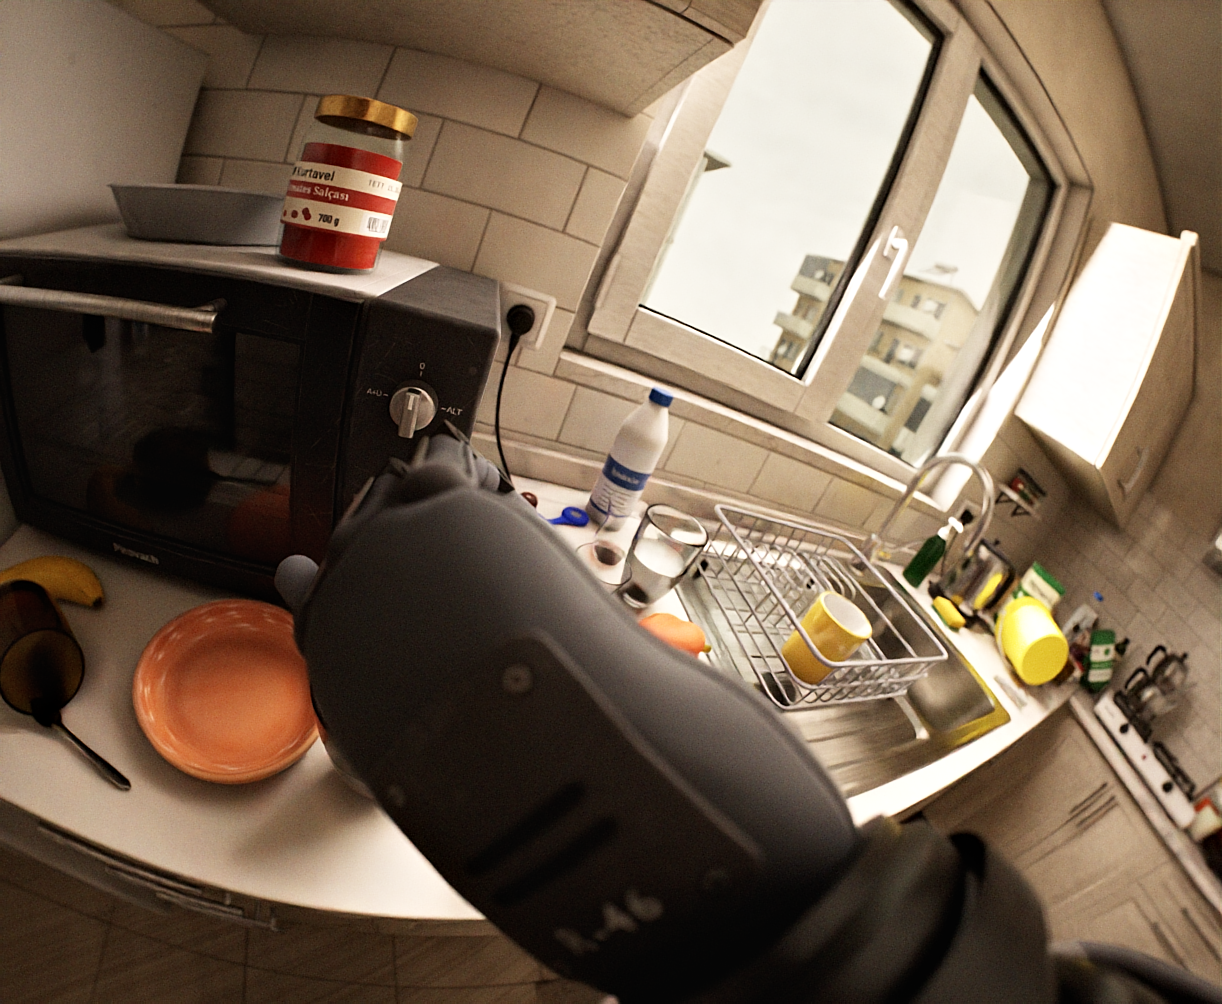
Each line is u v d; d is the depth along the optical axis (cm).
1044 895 61.1
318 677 5.8
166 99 23.5
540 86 42.6
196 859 15.1
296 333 21.9
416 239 51.2
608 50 29.2
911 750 46.1
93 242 16.9
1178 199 45.6
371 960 57.0
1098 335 63.0
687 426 75.2
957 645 80.4
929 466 77.5
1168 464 80.8
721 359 76.2
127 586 26.8
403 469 10.8
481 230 52.3
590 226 54.6
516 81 41.6
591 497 68.1
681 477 81.0
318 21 26.5
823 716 48.5
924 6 37.1
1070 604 119.7
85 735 15.9
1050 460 106.9
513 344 58.8
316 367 23.2
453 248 52.9
